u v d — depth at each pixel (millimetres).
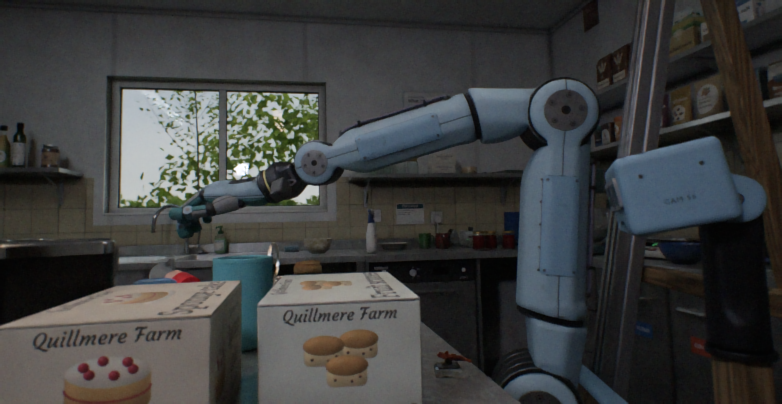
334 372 332
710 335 386
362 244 2951
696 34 1895
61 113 2736
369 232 2443
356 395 332
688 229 2134
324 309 334
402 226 3021
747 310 367
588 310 1895
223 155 2948
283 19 2995
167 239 2774
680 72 2036
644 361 1582
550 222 620
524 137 690
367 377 334
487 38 3238
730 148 1920
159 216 2780
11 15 2735
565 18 3103
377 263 2375
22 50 2730
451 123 657
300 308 332
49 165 2528
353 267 2915
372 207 2999
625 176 377
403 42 3132
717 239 379
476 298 2440
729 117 1655
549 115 624
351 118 3028
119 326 283
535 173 641
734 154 1902
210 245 2797
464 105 654
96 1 2753
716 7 797
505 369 651
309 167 679
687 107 1949
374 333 337
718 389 387
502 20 3138
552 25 3236
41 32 2755
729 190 347
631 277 771
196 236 2803
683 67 1969
